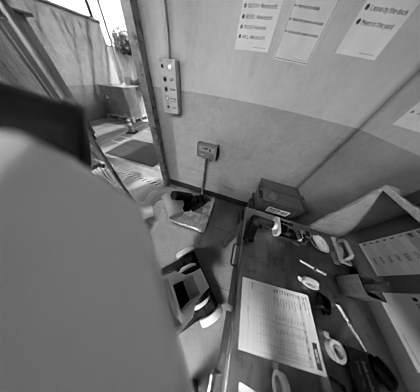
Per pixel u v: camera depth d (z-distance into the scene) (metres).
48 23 2.082
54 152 0.051
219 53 0.656
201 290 0.472
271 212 0.974
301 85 0.642
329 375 0.289
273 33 0.540
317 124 0.748
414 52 0.439
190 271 0.533
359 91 0.578
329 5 0.435
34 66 1.469
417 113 0.440
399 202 0.318
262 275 0.457
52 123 0.092
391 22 0.412
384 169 0.509
